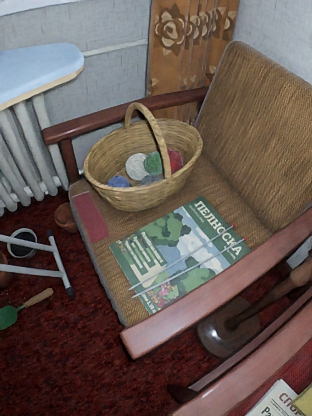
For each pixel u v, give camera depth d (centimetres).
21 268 69.8
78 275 88.7
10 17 59.6
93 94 93.4
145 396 62.2
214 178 76.8
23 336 68.4
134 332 32.7
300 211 59.1
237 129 71.0
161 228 62.8
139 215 65.0
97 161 64.4
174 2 62.6
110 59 88.3
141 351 30.9
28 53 44.8
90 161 60.4
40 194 90.9
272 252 44.4
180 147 76.4
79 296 83.1
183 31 67.6
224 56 71.4
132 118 112.6
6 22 59.8
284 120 59.3
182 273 54.8
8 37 62.7
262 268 42.0
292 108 57.2
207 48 83.2
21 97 37.7
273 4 64.9
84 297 83.2
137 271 54.1
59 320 75.4
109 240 58.9
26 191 90.5
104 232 60.0
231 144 73.4
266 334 55.5
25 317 73.2
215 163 79.4
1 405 49.6
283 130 59.8
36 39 68.4
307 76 64.5
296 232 48.5
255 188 68.4
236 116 70.7
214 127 77.9
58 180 96.9
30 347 66.3
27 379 58.4
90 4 71.4
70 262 91.8
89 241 59.0
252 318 82.2
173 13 64.5
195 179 75.8
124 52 89.7
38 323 72.9
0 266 62.9
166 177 56.9
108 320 78.8
